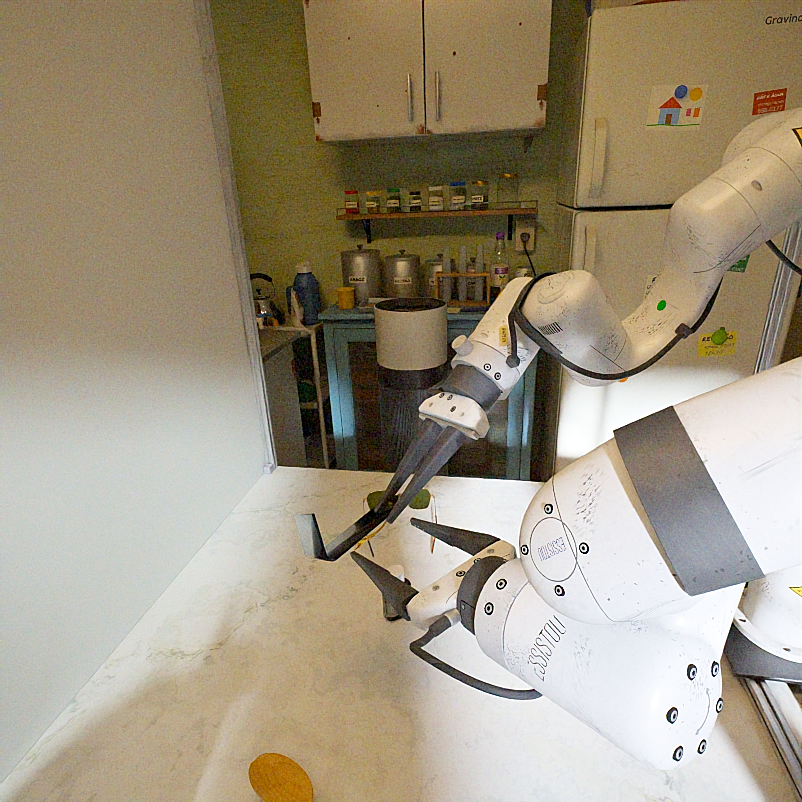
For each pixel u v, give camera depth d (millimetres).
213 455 974
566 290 503
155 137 785
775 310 877
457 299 2143
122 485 740
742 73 1247
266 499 1085
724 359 1502
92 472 684
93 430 684
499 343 564
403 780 556
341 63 1745
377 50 1711
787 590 633
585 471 246
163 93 799
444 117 1749
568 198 1610
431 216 2042
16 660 584
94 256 676
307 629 755
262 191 2261
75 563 662
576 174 1453
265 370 1656
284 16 1993
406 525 980
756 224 471
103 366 697
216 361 974
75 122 639
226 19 2034
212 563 901
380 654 709
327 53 1741
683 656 264
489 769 563
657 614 257
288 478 1162
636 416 1613
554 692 303
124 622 753
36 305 594
